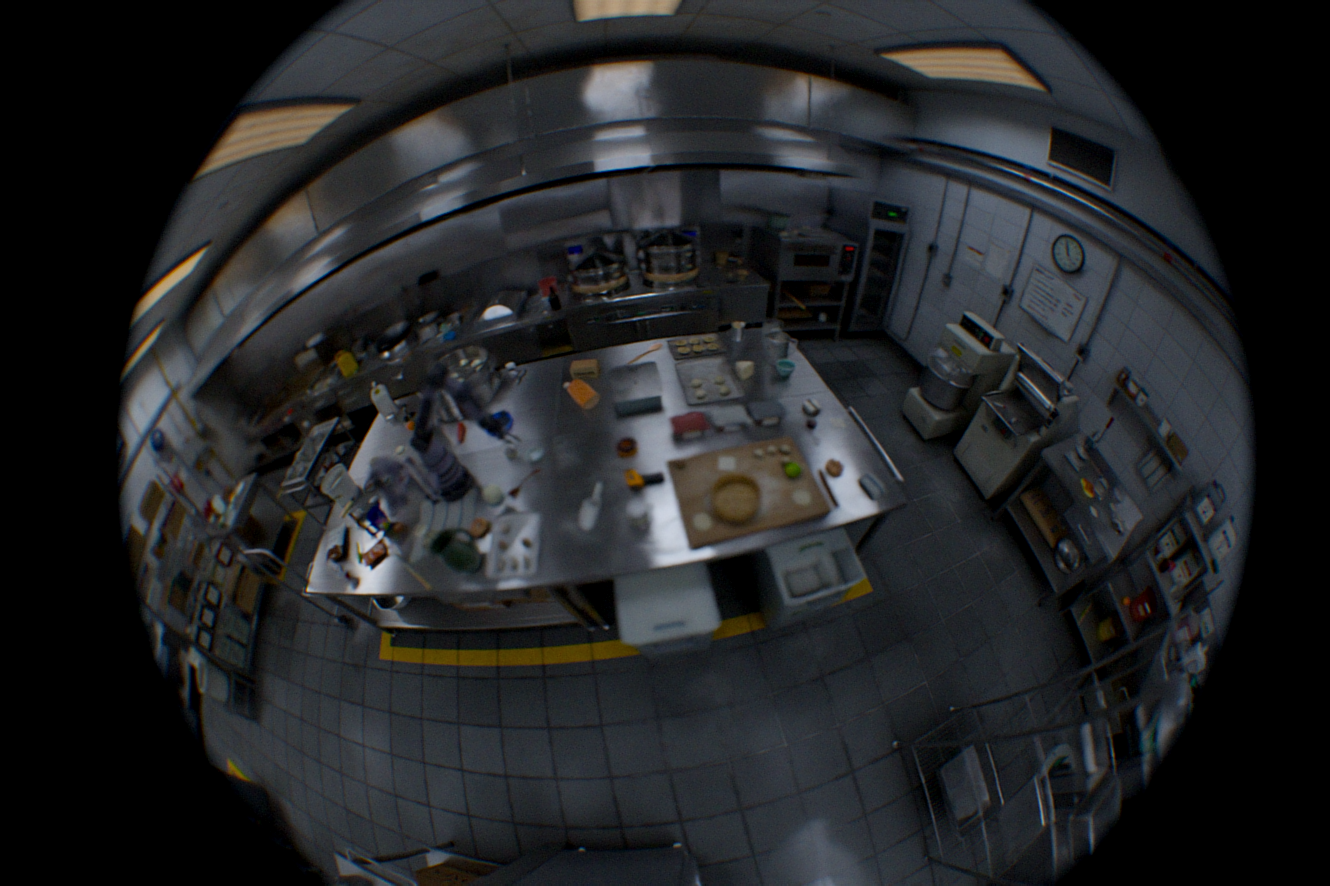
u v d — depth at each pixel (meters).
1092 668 0.472
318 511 2.311
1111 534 1.002
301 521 2.207
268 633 1.294
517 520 1.375
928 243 2.672
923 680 1.423
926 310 3.049
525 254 2.991
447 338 2.662
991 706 1.180
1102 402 1.258
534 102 1.623
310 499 1.826
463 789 1.038
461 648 1.653
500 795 1.064
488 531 1.340
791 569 1.545
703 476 1.478
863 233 2.879
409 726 1.232
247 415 2.448
